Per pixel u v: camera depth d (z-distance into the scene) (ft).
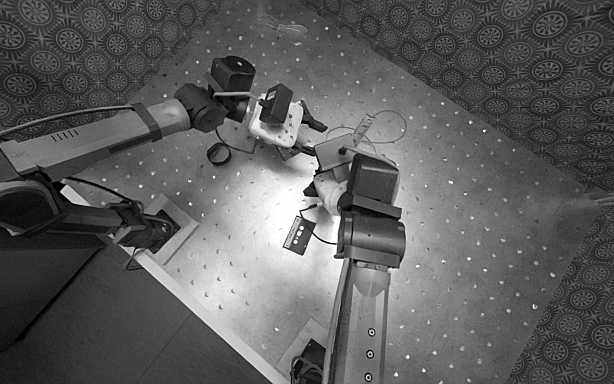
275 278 2.210
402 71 2.624
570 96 1.850
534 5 1.574
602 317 1.768
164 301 4.600
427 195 2.357
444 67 2.308
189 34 2.651
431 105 2.544
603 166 2.109
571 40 1.595
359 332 0.819
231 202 2.347
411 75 2.614
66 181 2.339
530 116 2.163
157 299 4.607
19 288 3.656
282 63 2.646
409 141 2.466
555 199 2.347
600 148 2.009
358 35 2.642
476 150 2.446
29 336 4.486
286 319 2.142
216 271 2.223
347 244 0.894
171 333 4.491
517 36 1.760
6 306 3.662
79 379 4.347
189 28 2.608
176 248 2.211
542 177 2.390
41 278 3.880
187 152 2.448
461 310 2.153
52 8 1.688
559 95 1.890
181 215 2.270
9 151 0.944
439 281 2.202
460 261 2.235
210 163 2.425
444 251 2.253
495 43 1.883
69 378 4.350
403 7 2.105
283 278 2.209
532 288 2.188
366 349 0.804
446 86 2.458
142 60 2.412
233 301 2.172
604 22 1.441
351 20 2.545
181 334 4.488
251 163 2.424
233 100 1.571
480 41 1.938
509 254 2.247
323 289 2.190
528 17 1.639
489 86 2.181
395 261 0.857
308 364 1.721
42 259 3.676
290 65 2.641
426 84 2.592
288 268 2.226
